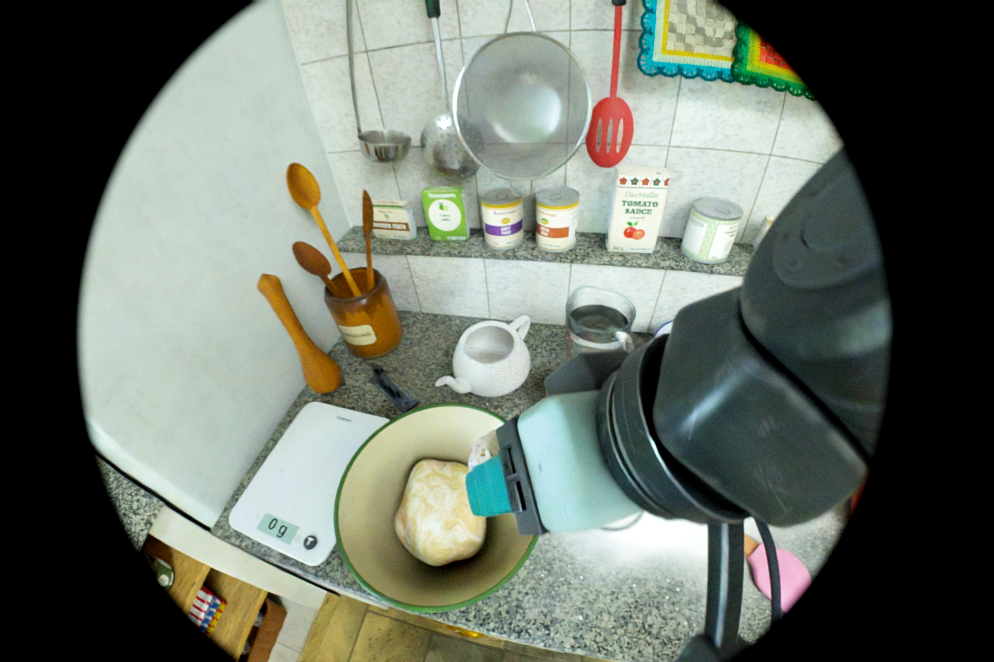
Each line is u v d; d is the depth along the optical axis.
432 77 0.496
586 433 0.129
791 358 0.064
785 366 0.073
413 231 0.647
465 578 0.363
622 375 0.123
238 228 0.474
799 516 0.086
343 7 0.443
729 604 0.095
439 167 0.555
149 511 0.470
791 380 0.075
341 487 0.393
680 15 0.346
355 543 0.363
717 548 0.102
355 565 0.335
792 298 0.066
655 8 0.350
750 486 0.087
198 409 0.439
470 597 0.308
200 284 0.427
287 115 0.525
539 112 0.495
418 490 0.410
